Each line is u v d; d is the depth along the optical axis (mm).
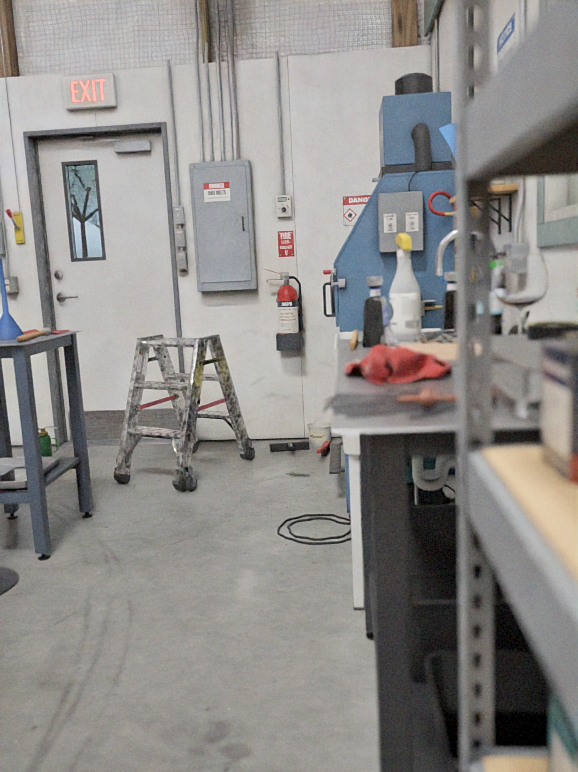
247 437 4060
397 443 924
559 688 430
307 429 4454
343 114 4118
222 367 3796
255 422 4475
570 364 603
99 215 4423
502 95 525
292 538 2803
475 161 639
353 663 1916
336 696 1773
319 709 1724
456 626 1405
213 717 1713
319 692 1793
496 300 1652
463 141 687
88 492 3174
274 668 1911
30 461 2662
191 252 4329
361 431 875
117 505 3347
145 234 4423
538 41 427
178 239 4269
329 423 4328
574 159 696
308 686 1821
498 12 2338
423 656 1430
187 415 3521
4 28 4213
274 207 4241
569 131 692
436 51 3723
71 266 4497
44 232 4453
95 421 4657
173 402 4068
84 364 4599
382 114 3124
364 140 4133
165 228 4406
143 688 1848
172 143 4229
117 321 4532
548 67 409
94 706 1780
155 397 4595
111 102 4171
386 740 998
